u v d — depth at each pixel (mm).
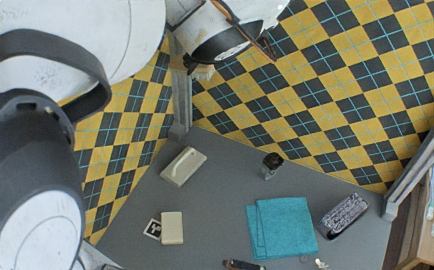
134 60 258
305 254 822
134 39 242
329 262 811
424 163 750
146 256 803
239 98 910
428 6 520
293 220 876
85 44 199
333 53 699
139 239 830
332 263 810
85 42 198
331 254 825
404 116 726
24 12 155
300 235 849
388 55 642
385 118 755
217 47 450
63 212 148
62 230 146
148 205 892
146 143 903
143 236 836
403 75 656
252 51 784
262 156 1010
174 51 828
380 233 863
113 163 770
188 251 819
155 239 833
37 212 132
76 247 167
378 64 668
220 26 436
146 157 934
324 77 752
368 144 834
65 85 205
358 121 798
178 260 802
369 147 839
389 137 788
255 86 858
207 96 955
